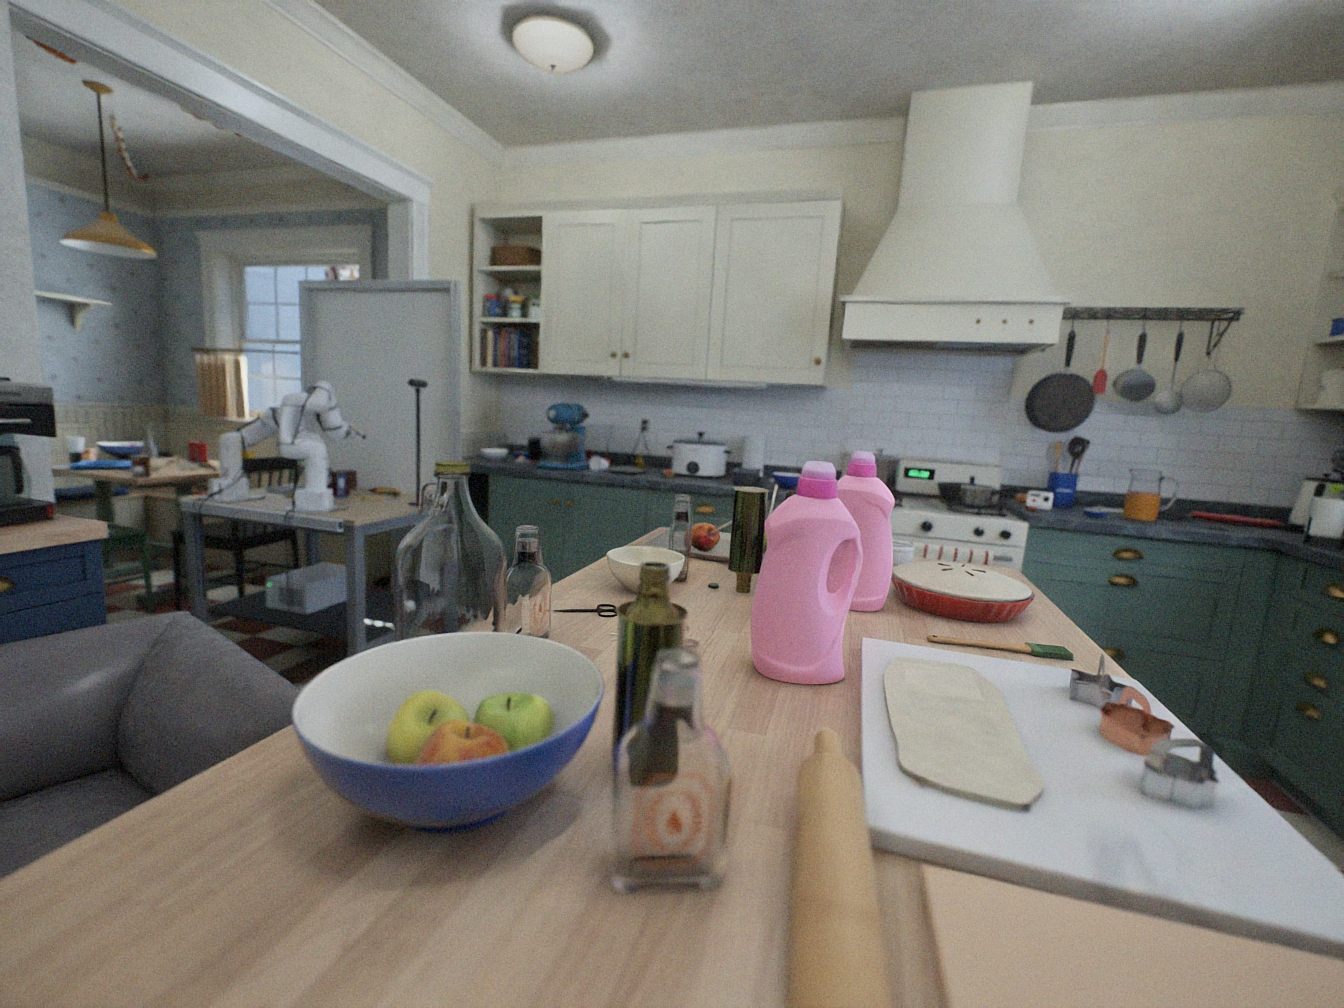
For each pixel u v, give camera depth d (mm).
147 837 468
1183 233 2739
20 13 1617
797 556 781
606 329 3274
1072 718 707
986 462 3068
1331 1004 365
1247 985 375
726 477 3290
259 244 4285
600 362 3300
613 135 3353
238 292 4611
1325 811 2049
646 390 3579
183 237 4513
